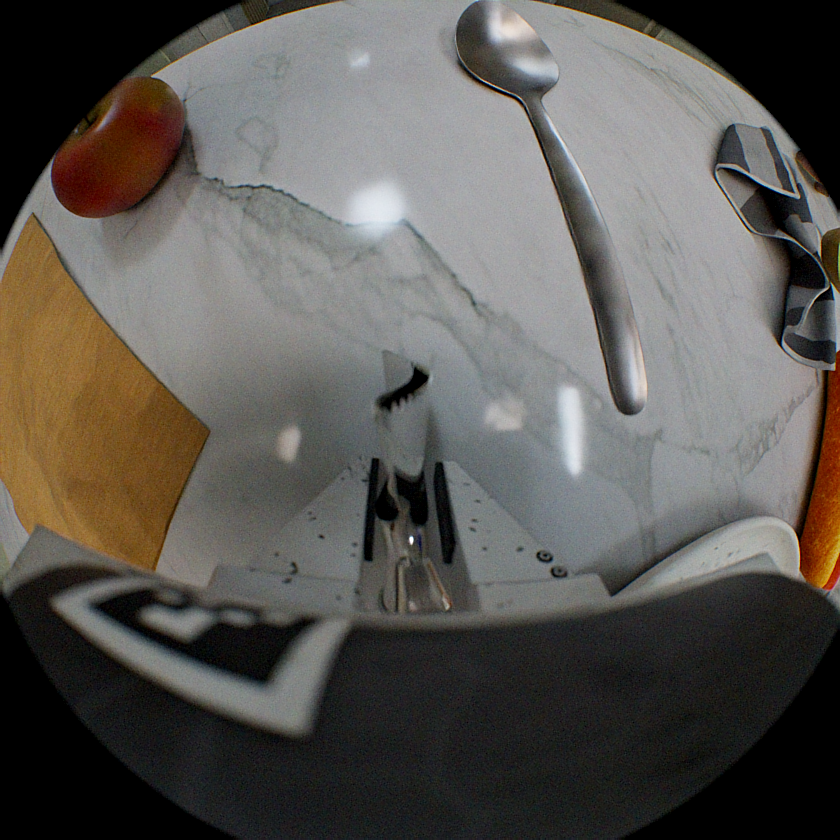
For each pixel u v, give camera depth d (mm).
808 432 115
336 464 110
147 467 107
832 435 97
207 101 86
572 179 97
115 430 104
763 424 113
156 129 60
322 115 92
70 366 98
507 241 102
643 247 102
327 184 97
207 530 112
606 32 81
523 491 113
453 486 92
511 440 110
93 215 70
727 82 80
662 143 95
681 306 105
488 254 102
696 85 85
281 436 108
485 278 103
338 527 72
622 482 113
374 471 96
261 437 108
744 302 105
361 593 56
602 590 57
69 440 99
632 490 114
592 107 93
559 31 83
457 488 91
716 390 110
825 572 86
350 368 106
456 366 107
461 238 101
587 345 107
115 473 107
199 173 93
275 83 88
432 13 82
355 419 108
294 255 101
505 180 99
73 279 95
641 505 115
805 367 110
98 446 104
